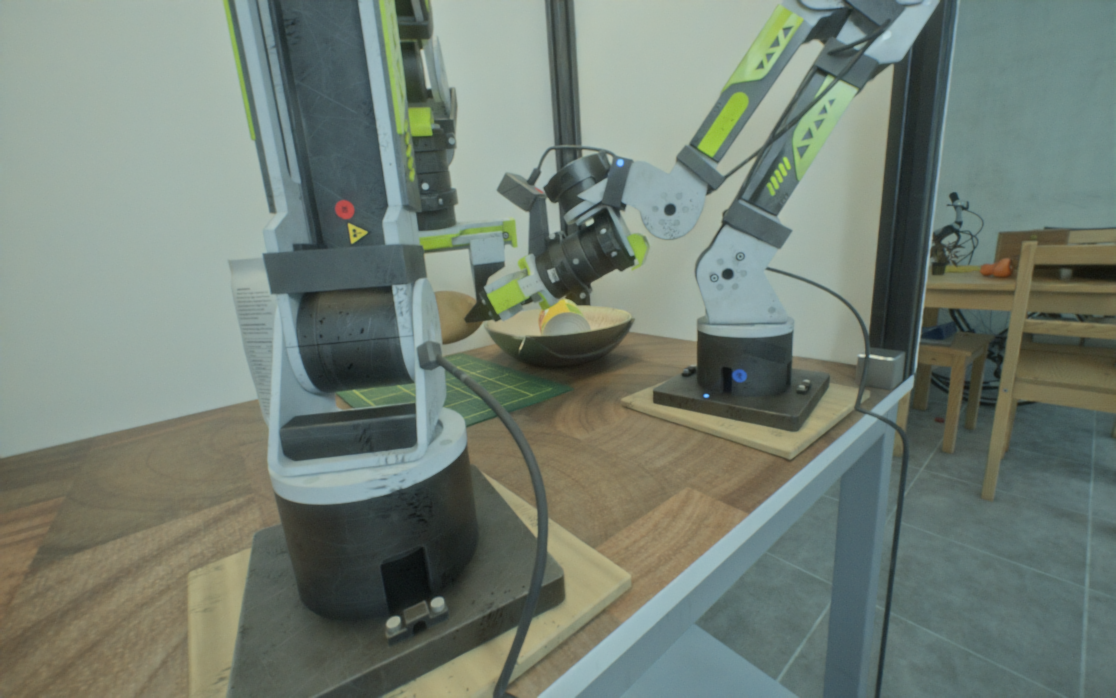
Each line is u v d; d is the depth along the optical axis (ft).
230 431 1.659
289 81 0.736
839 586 1.980
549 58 2.759
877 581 1.965
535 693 0.619
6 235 1.502
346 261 0.671
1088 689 3.071
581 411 1.612
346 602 0.660
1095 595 3.800
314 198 0.790
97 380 1.688
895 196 1.585
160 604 0.832
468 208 2.563
